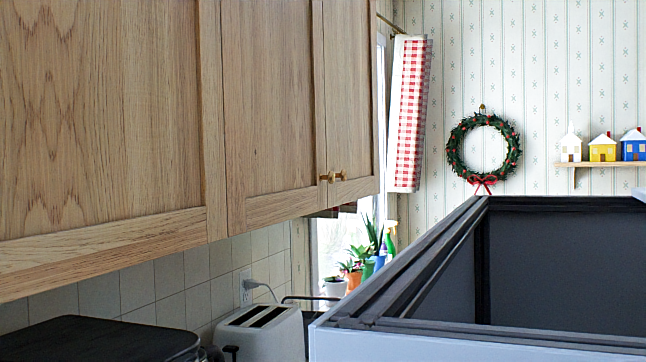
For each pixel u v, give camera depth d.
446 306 0.810
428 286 0.513
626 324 1.102
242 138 0.980
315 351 0.330
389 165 2.903
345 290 2.146
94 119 0.673
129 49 0.730
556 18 2.846
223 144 0.923
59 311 1.003
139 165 0.746
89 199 0.665
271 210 1.080
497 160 2.990
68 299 1.022
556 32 2.850
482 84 2.999
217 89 0.908
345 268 2.319
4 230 0.561
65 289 1.016
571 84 2.836
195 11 0.865
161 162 0.789
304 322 1.635
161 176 0.788
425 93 3.001
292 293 1.898
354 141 1.562
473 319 1.148
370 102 1.701
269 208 1.072
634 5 2.713
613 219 1.101
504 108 2.963
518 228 1.165
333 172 1.296
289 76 1.177
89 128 0.666
